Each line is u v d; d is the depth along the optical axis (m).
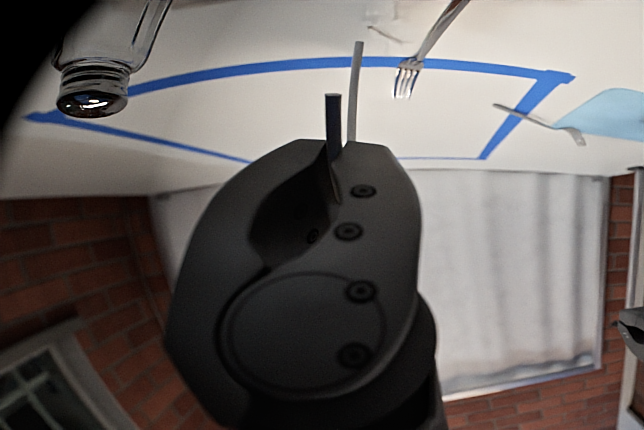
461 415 1.246
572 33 0.162
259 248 0.065
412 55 0.174
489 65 0.210
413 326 0.084
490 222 0.962
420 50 0.168
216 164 0.355
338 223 0.072
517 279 1.101
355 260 0.071
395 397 0.074
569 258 1.137
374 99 0.254
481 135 0.463
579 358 1.384
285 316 0.057
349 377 0.060
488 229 0.967
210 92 0.133
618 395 1.630
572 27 0.154
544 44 0.178
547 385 1.384
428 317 0.087
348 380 0.060
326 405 0.064
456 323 1.056
